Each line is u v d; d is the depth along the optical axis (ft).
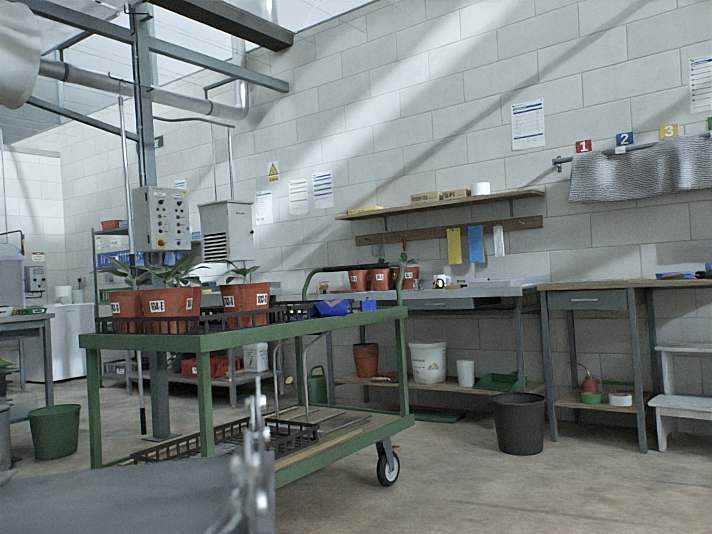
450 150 13.473
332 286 15.625
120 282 21.513
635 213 11.207
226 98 17.919
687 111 10.678
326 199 15.674
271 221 16.900
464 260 13.323
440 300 11.913
